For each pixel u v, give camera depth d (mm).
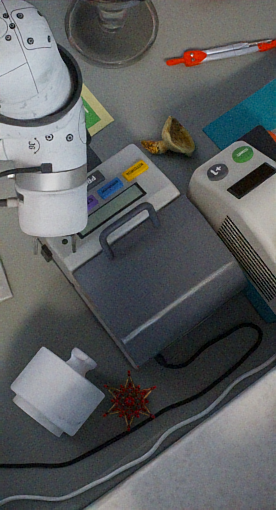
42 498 1039
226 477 816
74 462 1051
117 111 1150
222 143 1070
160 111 1153
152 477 813
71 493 1043
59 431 1001
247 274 1015
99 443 1062
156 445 1059
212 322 1099
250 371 1083
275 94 1090
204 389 1077
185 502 810
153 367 1084
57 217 923
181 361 1087
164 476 814
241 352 1092
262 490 815
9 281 1098
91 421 1067
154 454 1063
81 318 1092
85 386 988
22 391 986
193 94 1160
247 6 1191
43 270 1103
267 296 998
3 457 1053
